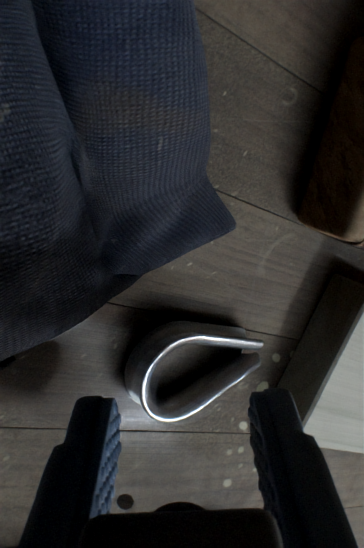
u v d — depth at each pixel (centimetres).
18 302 9.9
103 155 11.9
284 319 20.3
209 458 20.5
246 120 16.3
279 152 17.4
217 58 15.0
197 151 13.8
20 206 8.8
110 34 10.6
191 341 16.5
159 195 13.4
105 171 12.2
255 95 16.2
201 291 17.5
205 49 14.7
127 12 10.7
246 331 19.3
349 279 20.3
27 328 10.8
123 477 18.4
